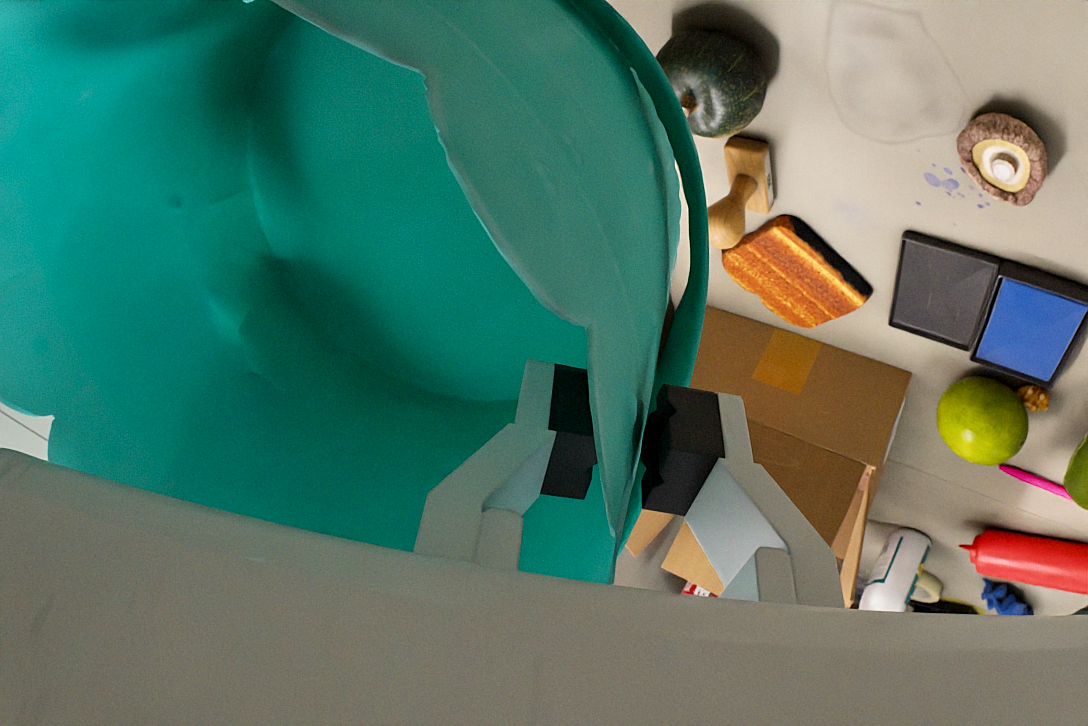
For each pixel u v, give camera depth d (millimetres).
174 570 68
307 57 209
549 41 130
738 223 432
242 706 59
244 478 218
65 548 66
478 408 260
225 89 207
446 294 240
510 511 91
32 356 172
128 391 200
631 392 110
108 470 188
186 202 219
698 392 117
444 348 255
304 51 208
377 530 216
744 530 102
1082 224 322
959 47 292
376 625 68
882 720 66
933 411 575
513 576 77
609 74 152
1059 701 68
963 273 416
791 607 79
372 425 252
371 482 233
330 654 65
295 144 228
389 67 201
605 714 65
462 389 265
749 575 91
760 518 98
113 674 58
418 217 227
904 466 692
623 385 106
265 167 239
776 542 95
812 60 359
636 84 168
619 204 121
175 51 170
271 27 198
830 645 73
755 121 428
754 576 89
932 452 633
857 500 791
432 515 89
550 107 108
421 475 235
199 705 58
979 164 325
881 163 391
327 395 254
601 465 91
